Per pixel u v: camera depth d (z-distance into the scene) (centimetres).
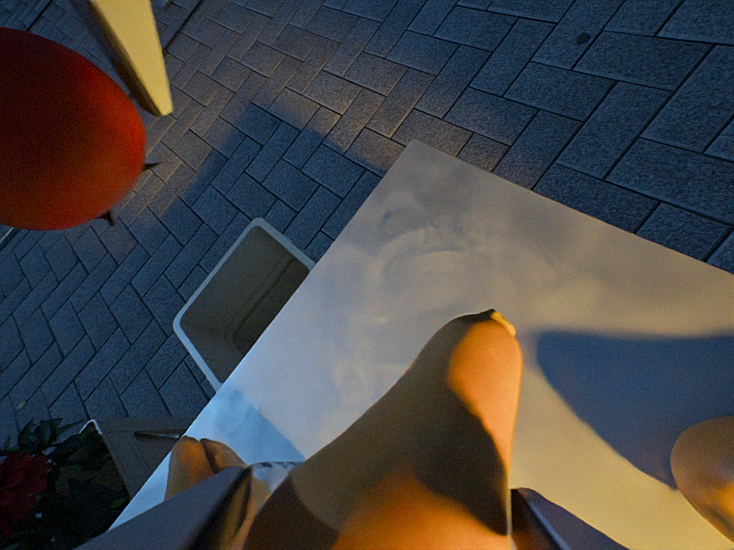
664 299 32.2
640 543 28.2
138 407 125.1
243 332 88.9
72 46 247.5
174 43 199.1
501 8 118.9
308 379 43.0
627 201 85.8
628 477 29.5
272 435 42.5
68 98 11.8
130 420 87.9
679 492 28.3
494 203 41.0
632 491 29.1
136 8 12.3
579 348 33.3
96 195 12.7
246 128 152.6
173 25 205.3
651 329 31.8
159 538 7.7
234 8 186.0
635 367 31.4
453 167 44.6
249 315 87.6
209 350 75.3
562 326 34.4
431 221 43.4
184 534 7.9
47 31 270.5
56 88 11.7
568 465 31.0
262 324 91.4
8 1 319.0
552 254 36.8
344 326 43.4
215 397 47.5
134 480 74.9
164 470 46.9
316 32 154.2
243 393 46.0
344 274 45.8
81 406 136.1
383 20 140.4
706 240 78.0
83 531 66.0
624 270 34.0
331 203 121.3
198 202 149.2
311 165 130.9
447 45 123.2
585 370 32.6
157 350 131.2
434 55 124.2
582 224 36.6
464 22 123.5
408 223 44.5
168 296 137.8
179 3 210.1
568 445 31.4
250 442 43.4
